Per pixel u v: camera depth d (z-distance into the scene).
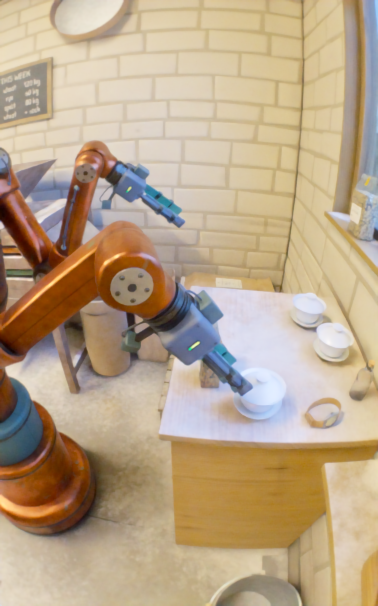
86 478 1.141
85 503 1.096
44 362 1.980
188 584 0.896
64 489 1.060
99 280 0.330
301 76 1.311
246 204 1.765
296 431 0.566
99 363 1.832
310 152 1.341
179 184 1.751
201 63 1.347
